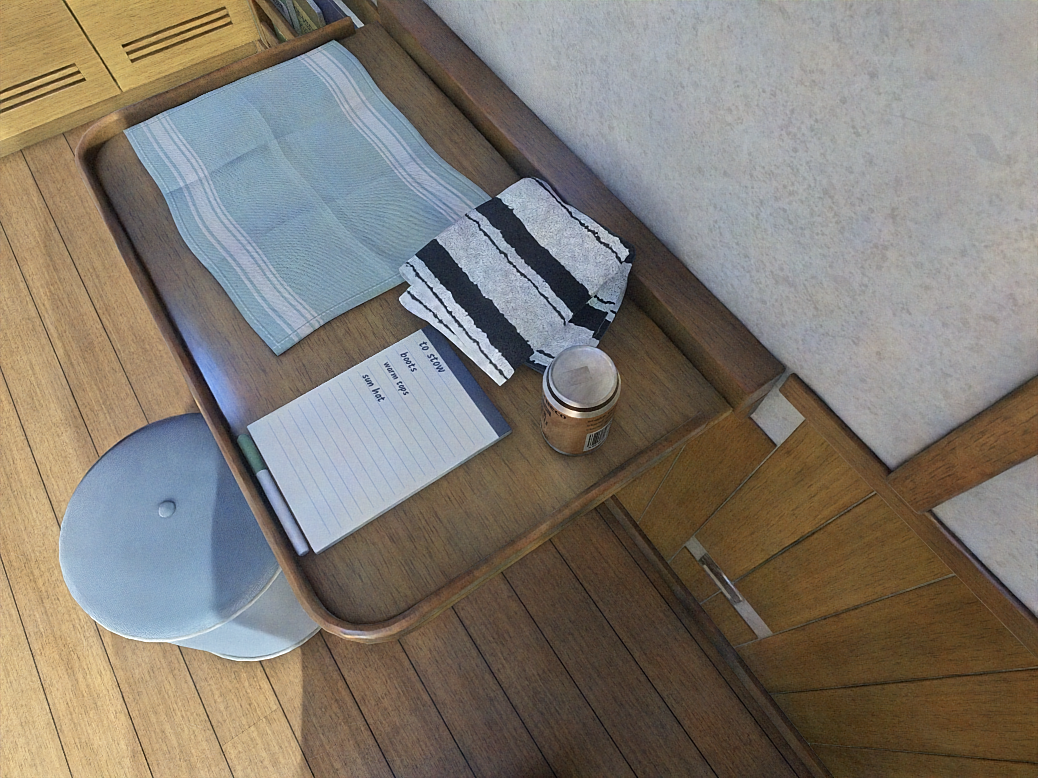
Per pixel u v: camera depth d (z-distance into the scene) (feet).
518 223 2.286
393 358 2.168
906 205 1.423
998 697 2.007
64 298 5.230
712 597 3.706
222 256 2.369
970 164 1.263
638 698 3.929
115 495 3.075
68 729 3.854
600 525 4.403
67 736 3.837
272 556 3.027
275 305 2.277
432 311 2.182
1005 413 1.406
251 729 3.854
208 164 2.578
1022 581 1.700
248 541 3.007
